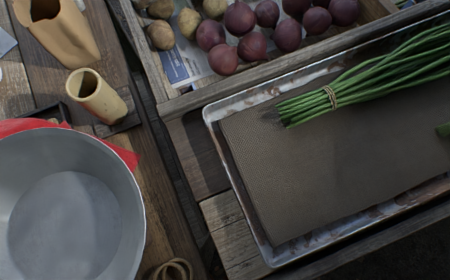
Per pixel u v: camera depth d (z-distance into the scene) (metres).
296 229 0.422
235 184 0.449
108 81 0.579
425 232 1.294
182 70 0.626
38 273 0.375
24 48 0.596
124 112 0.542
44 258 0.379
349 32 0.475
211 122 0.471
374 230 0.435
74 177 0.402
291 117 0.437
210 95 0.456
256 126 0.454
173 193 0.531
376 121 0.454
